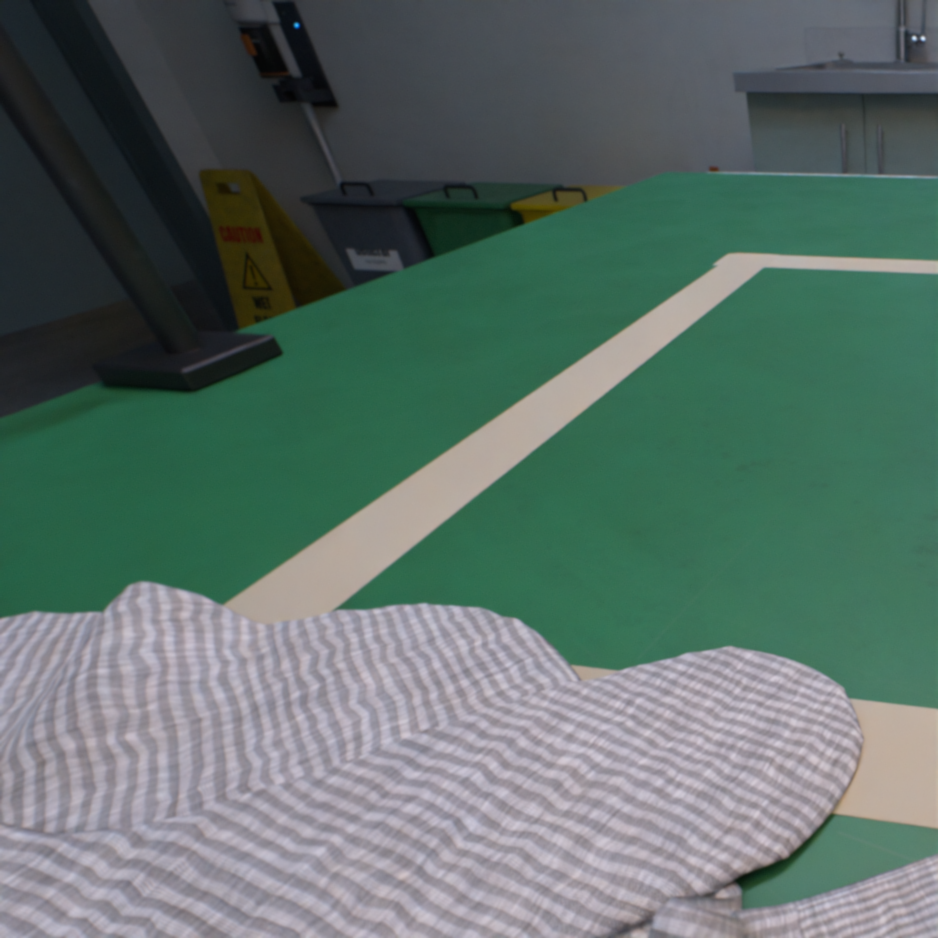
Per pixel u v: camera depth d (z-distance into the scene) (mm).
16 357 2306
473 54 2310
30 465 321
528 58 2291
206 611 220
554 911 150
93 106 2421
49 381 2390
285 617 237
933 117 1709
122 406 372
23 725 185
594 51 2247
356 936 146
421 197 2229
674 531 277
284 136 2579
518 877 156
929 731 197
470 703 201
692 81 2252
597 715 193
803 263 592
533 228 703
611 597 245
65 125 340
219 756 187
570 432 345
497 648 219
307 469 317
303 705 199
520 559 263
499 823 166
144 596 213
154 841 164
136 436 344
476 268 585
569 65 2283
